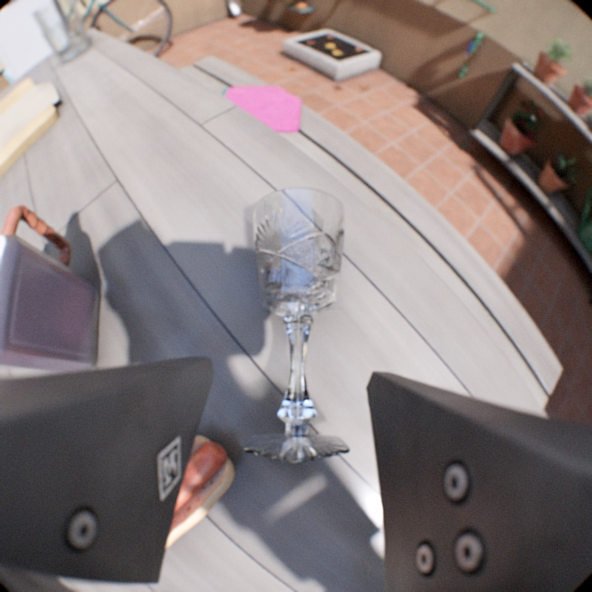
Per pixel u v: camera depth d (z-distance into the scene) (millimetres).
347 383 200
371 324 213
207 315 212
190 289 218
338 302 218
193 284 219
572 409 865
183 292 217
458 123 1347
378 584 147
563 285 1054
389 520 53
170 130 272
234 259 226
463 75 1080
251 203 242
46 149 274
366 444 187
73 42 427
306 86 1371
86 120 288
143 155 261
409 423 56
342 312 216
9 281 106
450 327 214
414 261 230
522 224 1144
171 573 146
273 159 258
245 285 220
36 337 125
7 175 264
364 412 194
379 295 220
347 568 154
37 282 130
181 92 296
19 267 114
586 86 496
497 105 1038
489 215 1143
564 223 982
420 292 222
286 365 203
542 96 793
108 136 273
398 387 66
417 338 211
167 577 144
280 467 181
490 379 201
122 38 1355
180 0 1352
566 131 803
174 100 291
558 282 1057
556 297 1032
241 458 182
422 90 1381
